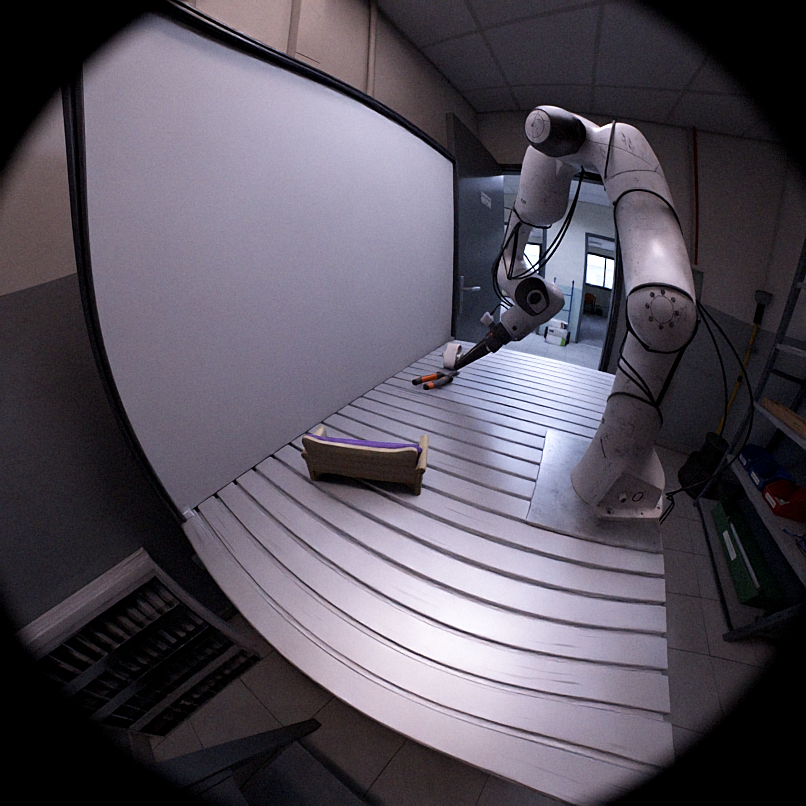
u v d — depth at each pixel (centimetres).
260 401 46.2
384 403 70.9
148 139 11.4
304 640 19.6
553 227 361.5
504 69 65.3
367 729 33.3
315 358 56.3
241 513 36.4
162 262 23.2
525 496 40.8
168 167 16.5
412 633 21.8
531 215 42.3
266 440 49.1
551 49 38.7
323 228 47.5
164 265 23.7
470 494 42.2
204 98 13.5
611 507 32.9
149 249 20.5
